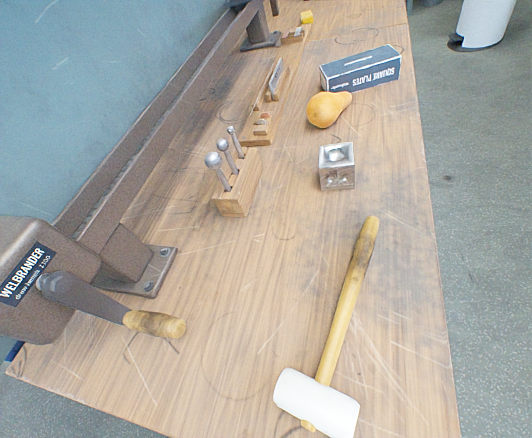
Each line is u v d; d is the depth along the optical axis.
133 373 0.354
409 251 0.359
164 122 0.454
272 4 1.021
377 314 0.323
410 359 0.288
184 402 0.318
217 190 0.452
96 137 0.540
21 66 0.419
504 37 1.960
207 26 0.887
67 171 0.491
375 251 0.371
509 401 0.828
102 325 0.410
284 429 0.279
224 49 0.629
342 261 0.374
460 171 1.369
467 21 1.881
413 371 0.281
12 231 0.266
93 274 0.329
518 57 1.787
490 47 1.923
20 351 0.419
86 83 0.516
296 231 0.423
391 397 0.273
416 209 0.393
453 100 1.696
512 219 1.158
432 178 1.386
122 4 0.583
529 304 0.962
